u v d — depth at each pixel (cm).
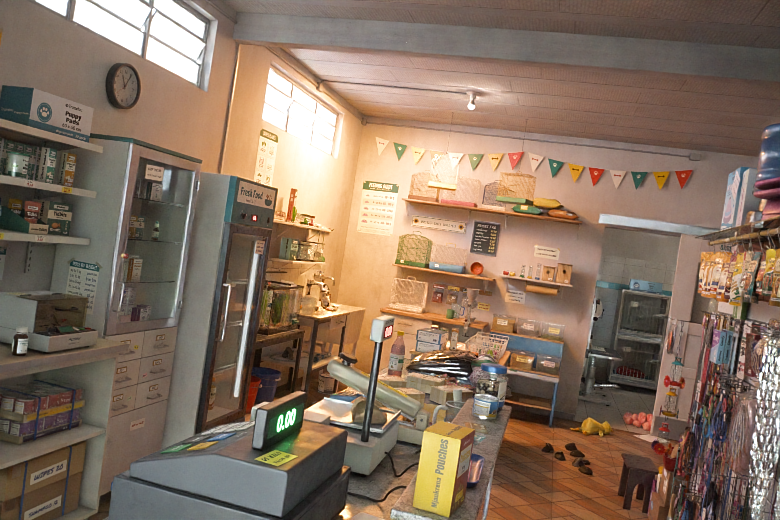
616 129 645.9
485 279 702.7
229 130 475.4
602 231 704.3
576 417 725.7
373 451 174.6
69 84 319.7
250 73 492.6
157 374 366.6
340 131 701.6
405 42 430.5
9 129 276.9
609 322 1016.2
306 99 617.4
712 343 348.1
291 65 554.4
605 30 392.6
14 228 282.0
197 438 139.0
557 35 407.8
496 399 184.6
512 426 642.8
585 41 403.8
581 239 709.3
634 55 396.9
